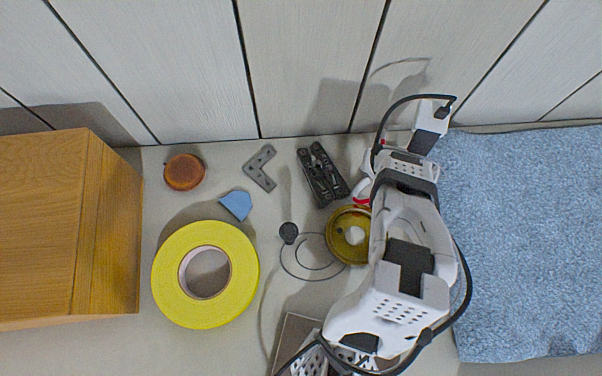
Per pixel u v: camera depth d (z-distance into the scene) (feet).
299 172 1.690
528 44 1.242
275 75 1.303
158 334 1.421
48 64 1.162
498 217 1.531
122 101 1.387
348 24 1.093
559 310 1.394
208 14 1.018
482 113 1.689
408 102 1.547
